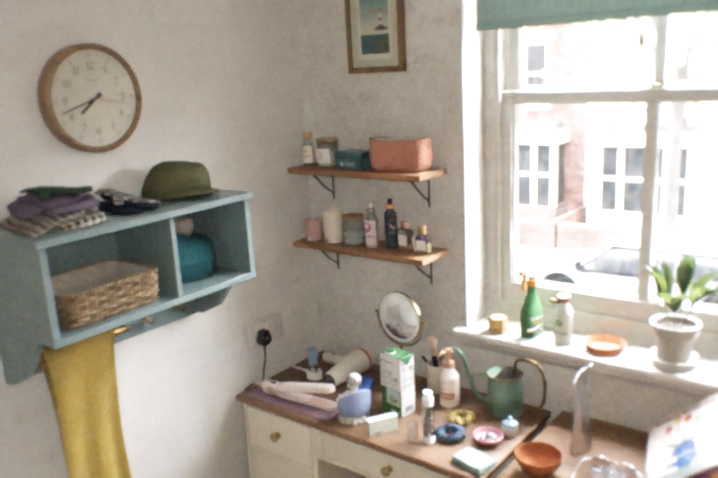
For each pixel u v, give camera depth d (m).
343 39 2.350
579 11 1.898
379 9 2.221
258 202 2.402
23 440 1.832
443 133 2.195
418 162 2.133
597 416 2.088
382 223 2.423
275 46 2.386
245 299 2.404
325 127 2.484
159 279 1.879
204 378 2.297
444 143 2.201
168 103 2.072
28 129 1.754
